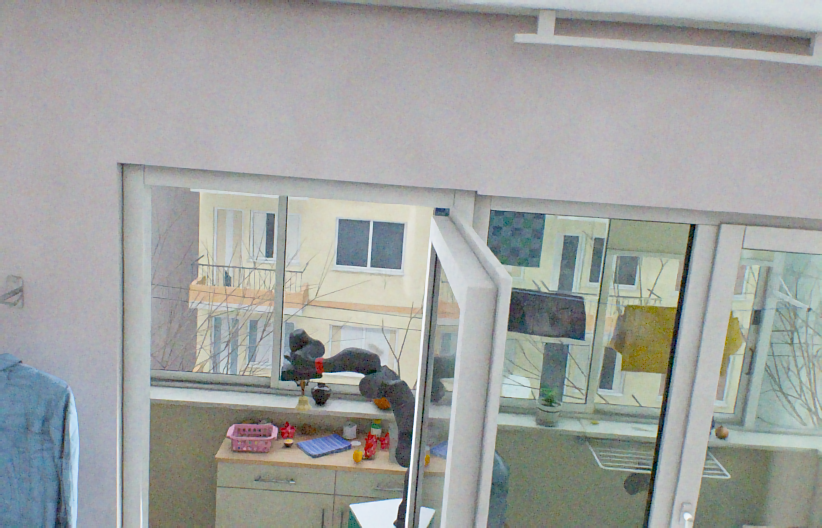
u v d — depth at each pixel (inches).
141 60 80.18
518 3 70.04
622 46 73.32
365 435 158.66
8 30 79.82
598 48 78.90
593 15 74.50
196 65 80.15
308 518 147.62
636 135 80.67
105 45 79.94
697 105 79.89
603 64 79.23
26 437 82.18
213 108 81.04
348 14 78.73
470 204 84.15
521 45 79.00
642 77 79.42
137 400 89.92
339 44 79.37
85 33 79.73
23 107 81.48
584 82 79.64
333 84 80.23
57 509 84.12
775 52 78.58
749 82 79.28
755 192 81.66
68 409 80.74
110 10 79.19
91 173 82.80
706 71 79.15
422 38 79.06
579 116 80.38
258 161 82.11
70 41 79.93
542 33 73.37
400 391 125.63
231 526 148.31
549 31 73.32
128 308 87.57
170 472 163.17
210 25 79.28
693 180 81.53
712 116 80.09
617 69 79.30
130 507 92.87
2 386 80.64
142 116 81.39
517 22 78.53
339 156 81.79
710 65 79.02
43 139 82.15
